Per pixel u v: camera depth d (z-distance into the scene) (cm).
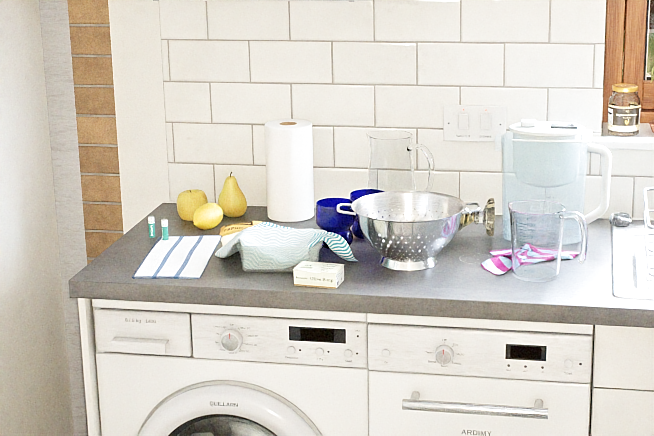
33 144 321.0
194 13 312.9
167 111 321.2
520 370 258.5
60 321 341.4
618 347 254.8
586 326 253.9
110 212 332.7
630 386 256.5
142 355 279.6
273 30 310.1
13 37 307.9
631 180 302.8
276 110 315.5
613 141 298.1
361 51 307.2
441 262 277.0
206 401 274.1
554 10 295.6
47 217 330.8
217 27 312.6
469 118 305.4
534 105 302.5
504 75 302.1
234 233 296.8
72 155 330.5
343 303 259.6
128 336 278.3
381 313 258.6
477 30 300.3
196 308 273.5
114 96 323.7
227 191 311.3
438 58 304.0
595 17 294.2
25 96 315.5
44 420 333.7
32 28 317.9
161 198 328.8
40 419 331.3
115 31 319.0
